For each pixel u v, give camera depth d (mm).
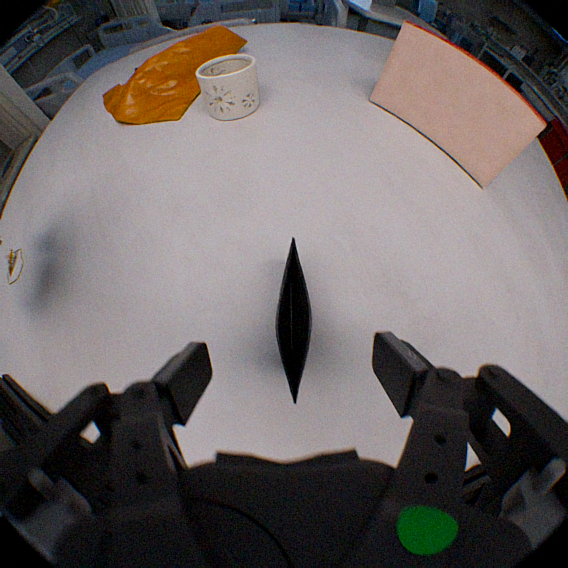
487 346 172
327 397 169
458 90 142
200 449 158
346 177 209
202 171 213
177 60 207
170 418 59
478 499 92
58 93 439
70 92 479
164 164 218
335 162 213
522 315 177
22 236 209
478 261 191
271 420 165
